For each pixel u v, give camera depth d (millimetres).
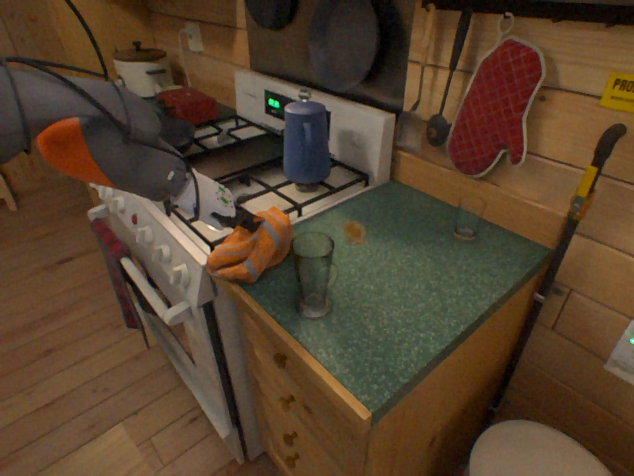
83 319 1950
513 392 1153
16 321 1944
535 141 837
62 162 588
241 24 1482
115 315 1970
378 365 635
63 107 510
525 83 767
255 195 1035
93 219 1262
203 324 922
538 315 992
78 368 1716
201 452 1417
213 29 1647
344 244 905
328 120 1190
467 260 852
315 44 1154
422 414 752
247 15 1428
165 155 654
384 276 813
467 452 1358
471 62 876
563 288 915
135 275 1045
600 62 701
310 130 967
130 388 1632
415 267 835
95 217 1284
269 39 1385
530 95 776
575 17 698
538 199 879
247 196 1024
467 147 916
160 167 646
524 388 1116
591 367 937
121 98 567
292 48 1310
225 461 1390
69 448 1434
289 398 879
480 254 869
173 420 1517
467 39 863
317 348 664
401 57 1005
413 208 1031
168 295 1100
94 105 537
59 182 3166
